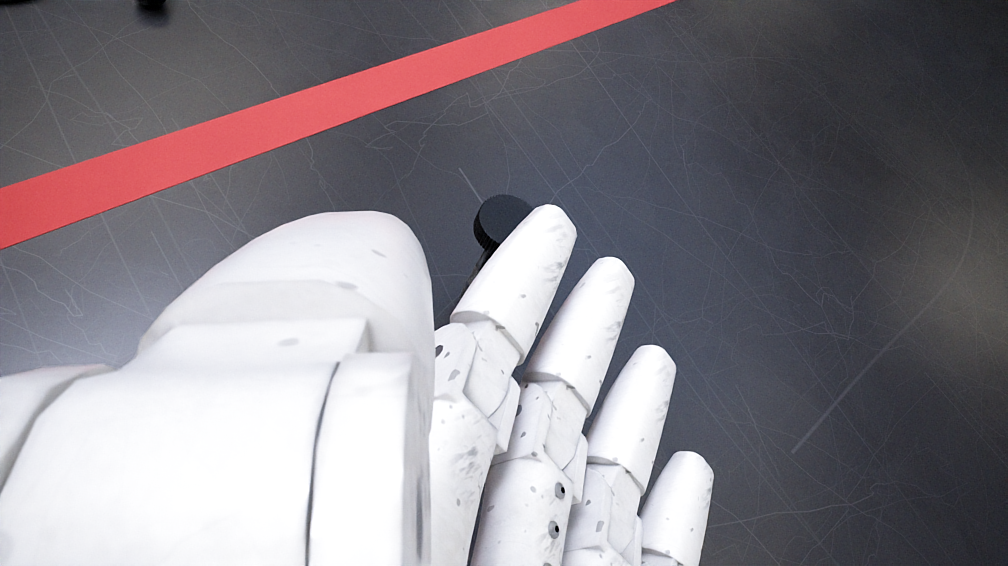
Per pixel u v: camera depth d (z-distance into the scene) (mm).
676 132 288
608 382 212
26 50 209
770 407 226
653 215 257
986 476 240
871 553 209
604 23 313
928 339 269
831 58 361
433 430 87
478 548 95
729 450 213
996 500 236
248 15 246
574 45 297
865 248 286
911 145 341
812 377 239
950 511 227
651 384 131
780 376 235
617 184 260
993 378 268
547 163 254
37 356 165
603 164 263
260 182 211
